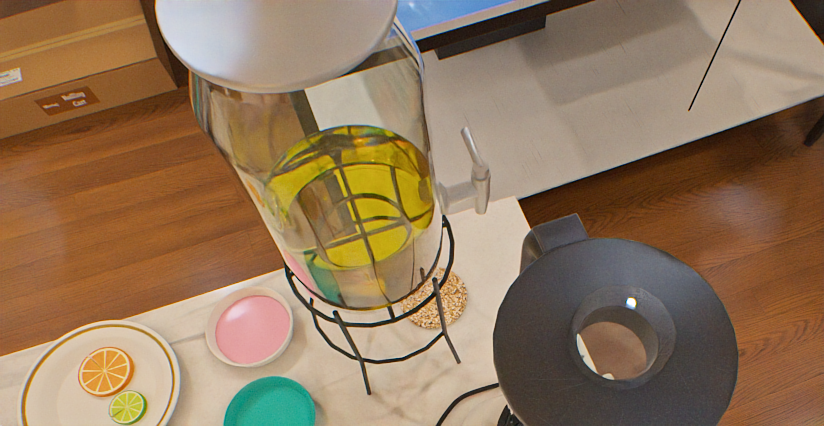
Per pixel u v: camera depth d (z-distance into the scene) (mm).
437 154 1625
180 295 1732
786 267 1780
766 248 1801
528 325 288
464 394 664
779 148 1927
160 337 670
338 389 672
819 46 1765
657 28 1786
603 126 1662
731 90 1709
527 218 1829
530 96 1696
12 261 1764
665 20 1797
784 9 1813
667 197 1860
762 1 1824
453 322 700
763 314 1727
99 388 657
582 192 1863
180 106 1963
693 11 1809
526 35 1773
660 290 294
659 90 1707
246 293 696
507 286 717
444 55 1727
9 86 1816
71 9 1924
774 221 1834
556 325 287
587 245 303
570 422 272
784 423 1618
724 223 1830
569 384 277
